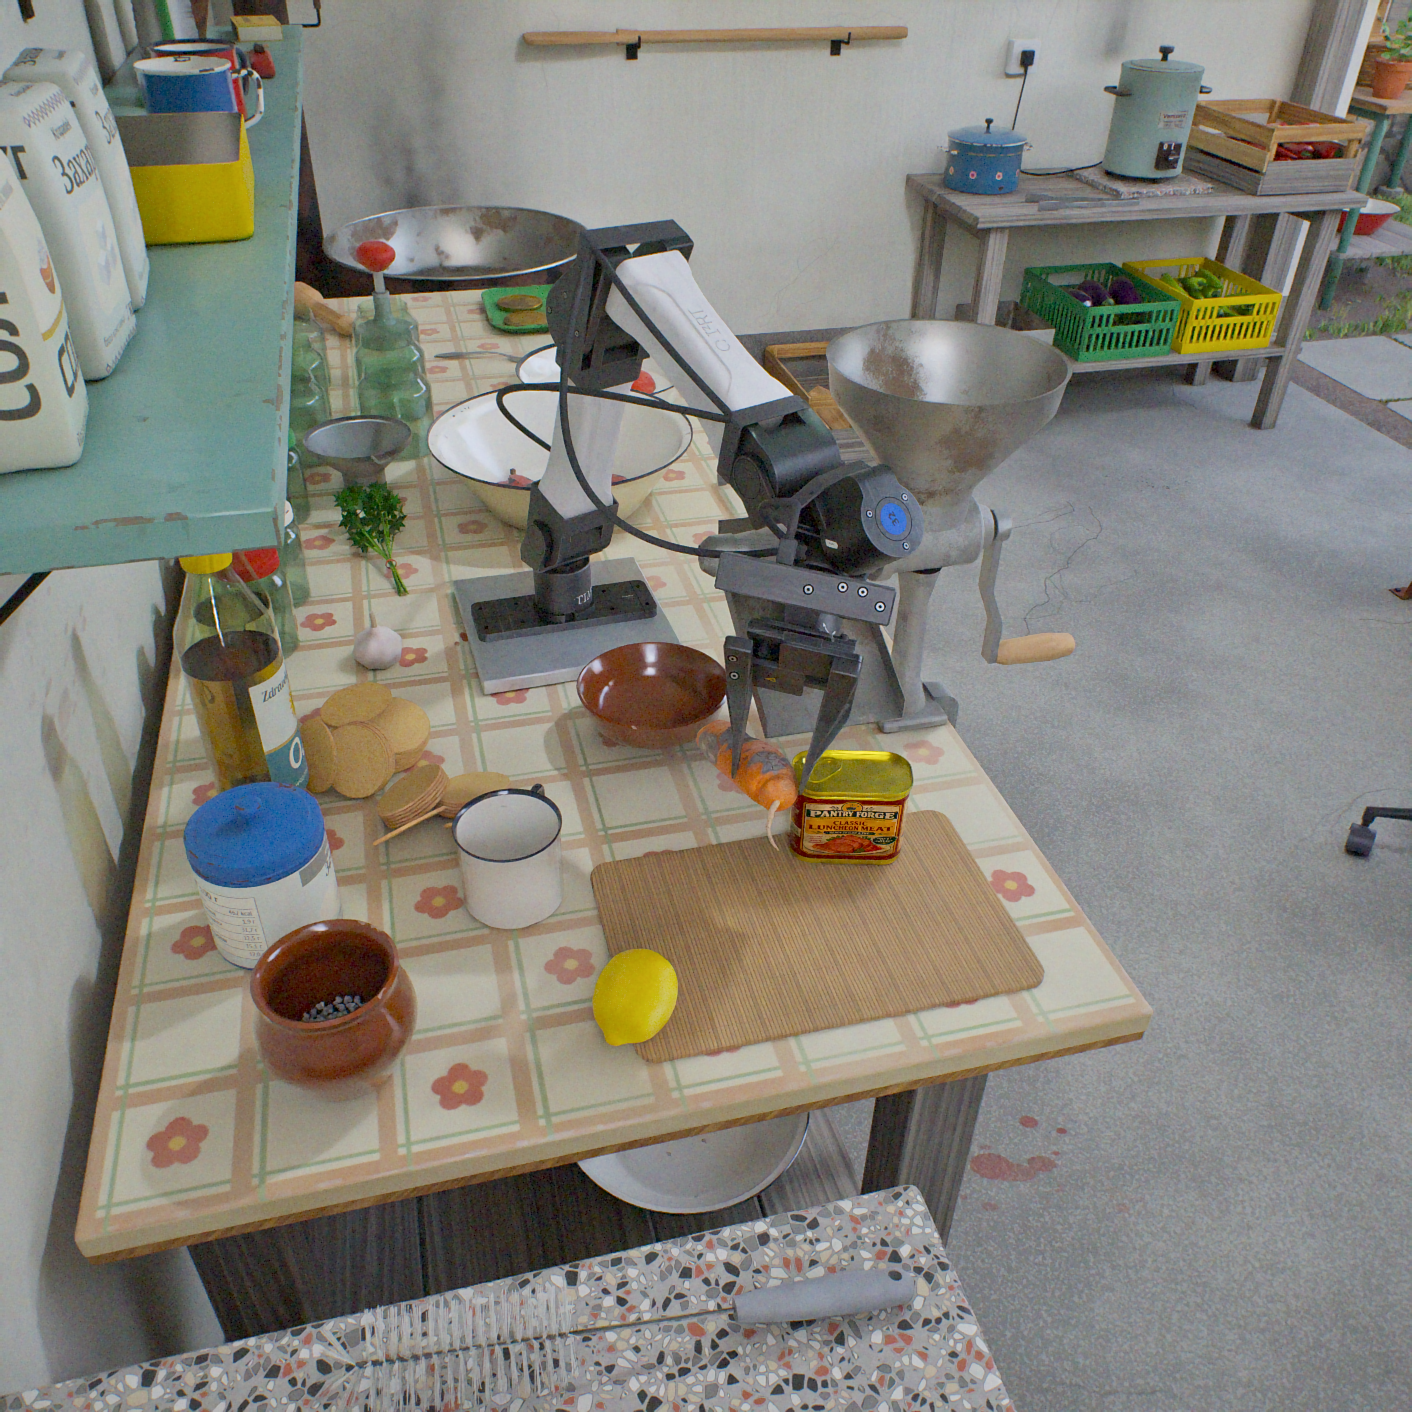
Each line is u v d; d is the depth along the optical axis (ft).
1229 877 7.153
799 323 12.350
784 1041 2.963
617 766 3.819
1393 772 7.987
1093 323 12.042
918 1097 3.429
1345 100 12.451
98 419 2.198
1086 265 12.509
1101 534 10.642
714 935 3.224
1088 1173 5.554
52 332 1.930
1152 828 7.496
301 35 6.193
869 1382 2.251
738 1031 2.968
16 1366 2.393
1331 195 11.246
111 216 2.401
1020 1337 4.943
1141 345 11.721
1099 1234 5.313
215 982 3.084
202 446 2.111
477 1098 2.816
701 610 4.590
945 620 9.436
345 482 5.307
